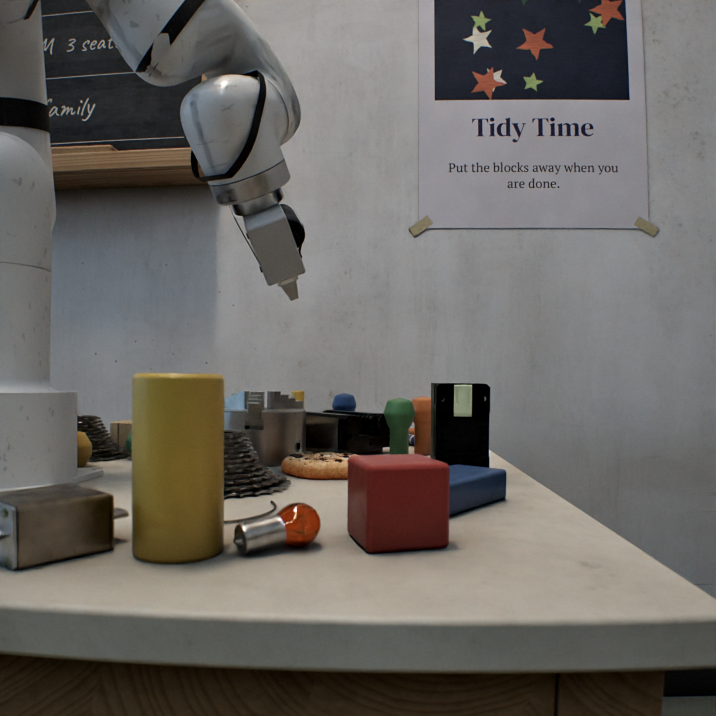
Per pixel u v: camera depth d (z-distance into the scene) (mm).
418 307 1122
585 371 1097
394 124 1128
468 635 221
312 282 1137
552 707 240
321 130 1139
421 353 1120
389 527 307
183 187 1158
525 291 1107
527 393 1105
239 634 223
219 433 300
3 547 269
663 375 1086
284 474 561
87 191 1174
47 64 1166
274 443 611
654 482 1085
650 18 1092
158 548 282
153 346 1160
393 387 1124
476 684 241
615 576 268
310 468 533
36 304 471
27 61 568
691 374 1082
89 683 245
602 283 1096
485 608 232
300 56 1143
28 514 268
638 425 1088
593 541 329
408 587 256
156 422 283
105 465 596
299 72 1143
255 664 223
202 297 1153
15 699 246
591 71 1099
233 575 269
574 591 249
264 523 303
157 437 283
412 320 1122
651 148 1091
